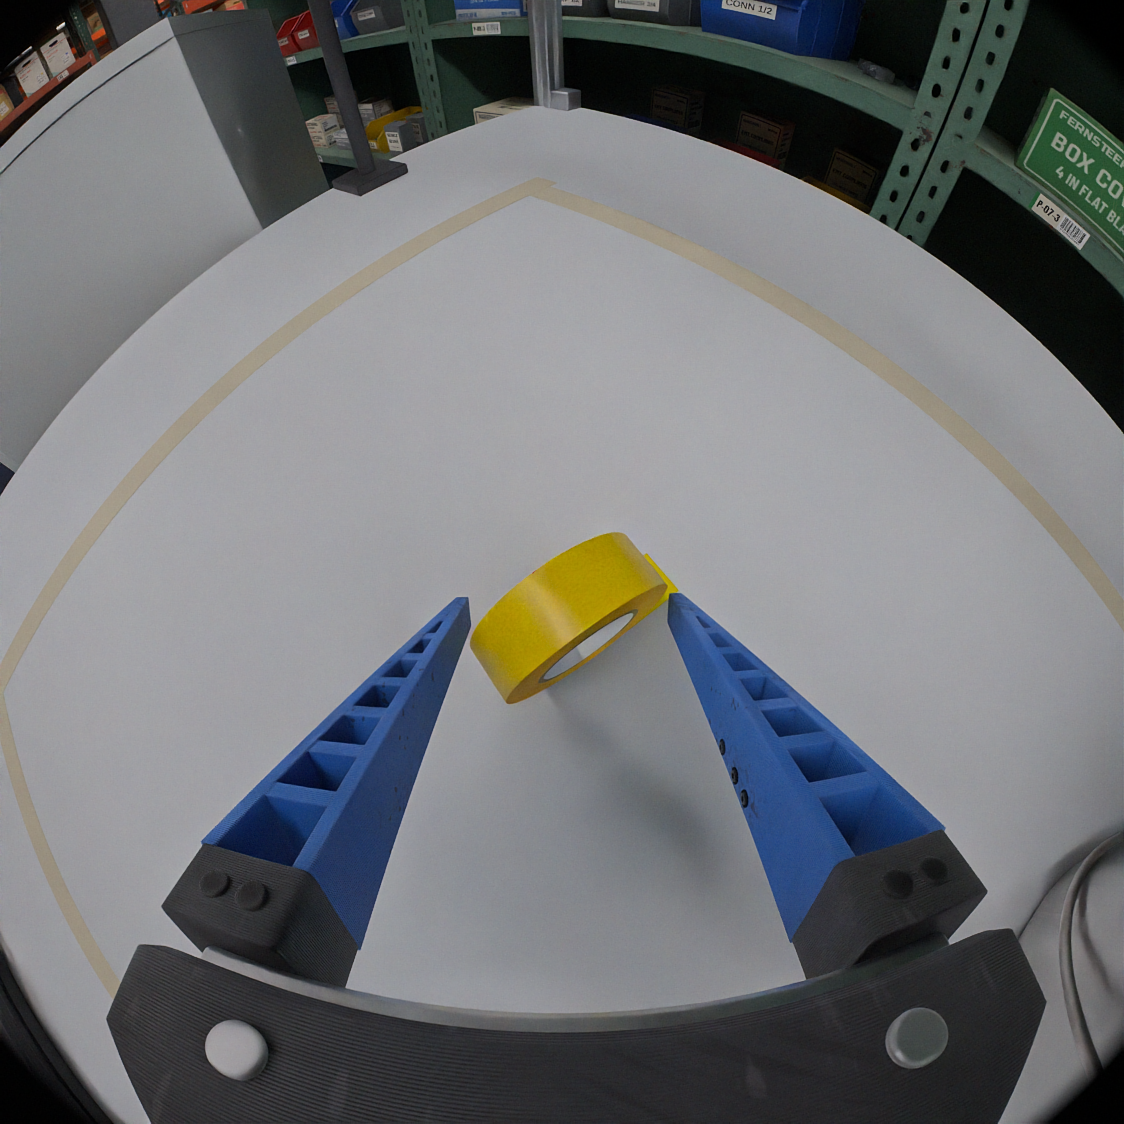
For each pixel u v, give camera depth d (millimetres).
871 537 195
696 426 219
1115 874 80
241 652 183
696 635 114
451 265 277
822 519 199
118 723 167
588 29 383
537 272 269
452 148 373
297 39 619
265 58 338
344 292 273
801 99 557
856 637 178
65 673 176
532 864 151
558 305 255
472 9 436
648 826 155
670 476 209
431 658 104
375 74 1012
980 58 143
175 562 201
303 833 58
